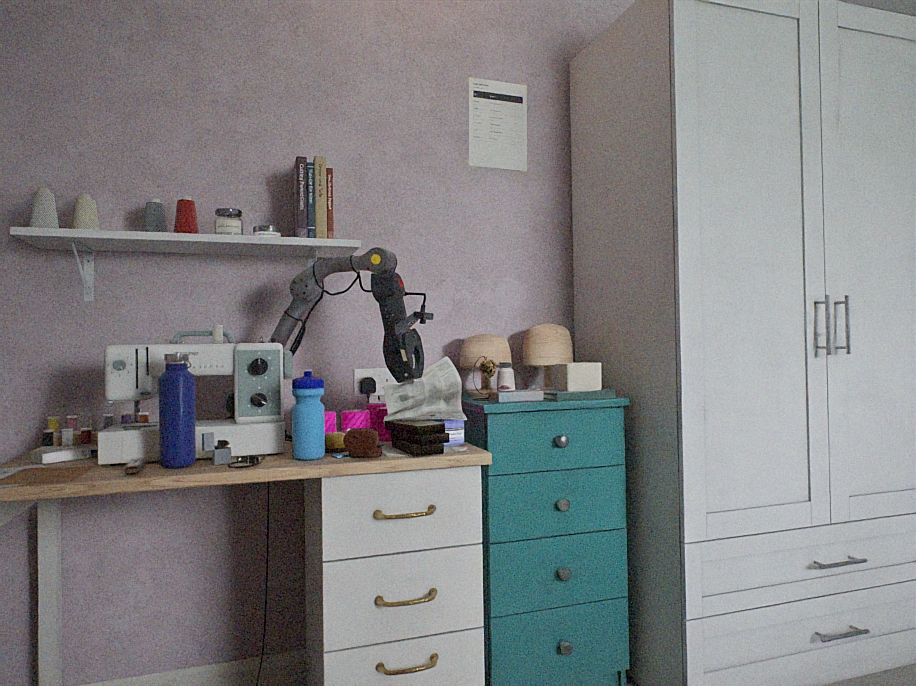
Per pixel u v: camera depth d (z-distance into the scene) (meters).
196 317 1.826
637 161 1.817
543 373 2.167
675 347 1.664
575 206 2.169
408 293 1.607
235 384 1.504
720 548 1.673
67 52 1.735
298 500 1.906
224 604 1.836
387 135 2.011
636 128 1.820
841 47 1.847
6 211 1.683
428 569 1.466
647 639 1.798
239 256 1.865
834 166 1.821
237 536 1.850
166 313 1.801
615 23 1.918
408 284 2.024
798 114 1.792
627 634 1.800
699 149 1.684
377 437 1.432
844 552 1.817
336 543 1.402
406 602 1.404
